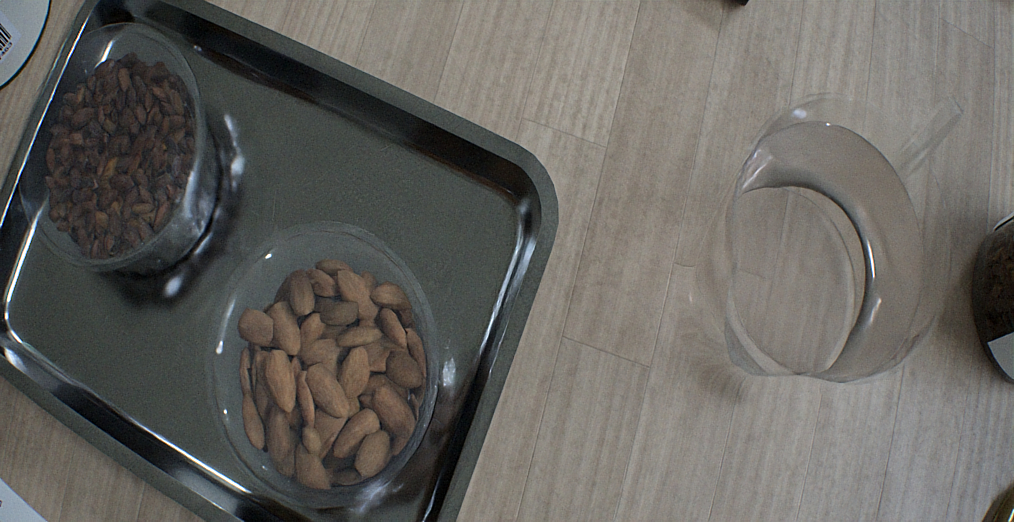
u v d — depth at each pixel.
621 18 0.411
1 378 0.371
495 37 0.407
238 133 0.394
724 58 0.408
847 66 0.410
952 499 0.370
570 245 0.389
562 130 0.399
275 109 0.396
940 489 0.371
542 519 0.367
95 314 0.376
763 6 0.415
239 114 0.396
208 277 0.381
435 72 0.403
